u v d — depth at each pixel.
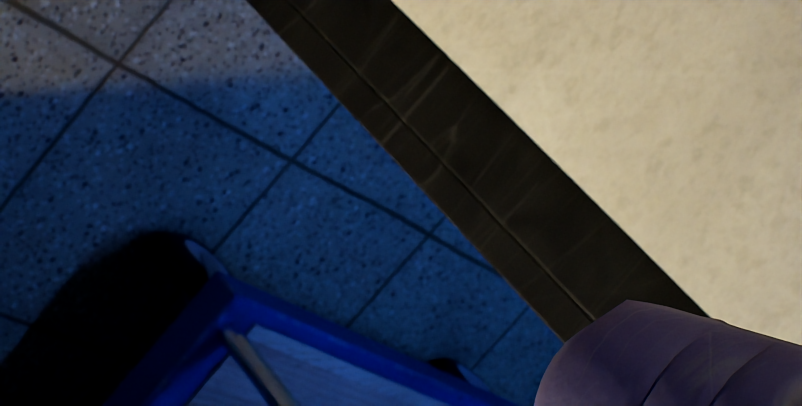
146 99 1.833
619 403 0.106
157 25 1.779
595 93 0.512
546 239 0.605
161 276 2.019
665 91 0.500
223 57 1.861
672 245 0.486
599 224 0.597
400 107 0.652
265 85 1.925
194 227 2.000
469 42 0.539
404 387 2.125
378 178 2.138
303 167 2.046
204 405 1.916
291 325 1.923
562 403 0.110
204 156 1.938
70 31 1.716
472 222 0.622
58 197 1.846
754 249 0.473
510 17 0.534
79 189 1.857
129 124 1.841
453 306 2.403
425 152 0.641
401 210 2.204
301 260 2.150
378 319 2.320
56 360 2.002
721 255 0.477
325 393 2.036
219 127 1.923
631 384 0.107
